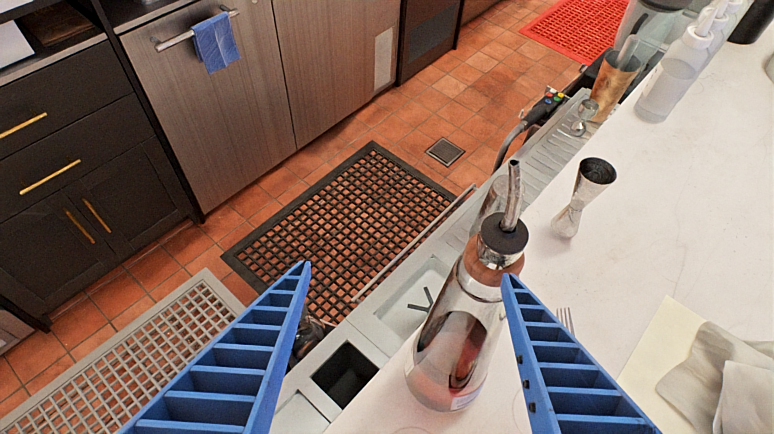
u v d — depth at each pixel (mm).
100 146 1374
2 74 1086
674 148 785
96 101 1287
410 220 1979
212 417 140
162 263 1811
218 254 1847
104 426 1452
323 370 884
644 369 557
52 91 1183
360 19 1946
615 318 595
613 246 661
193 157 1679
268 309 172
